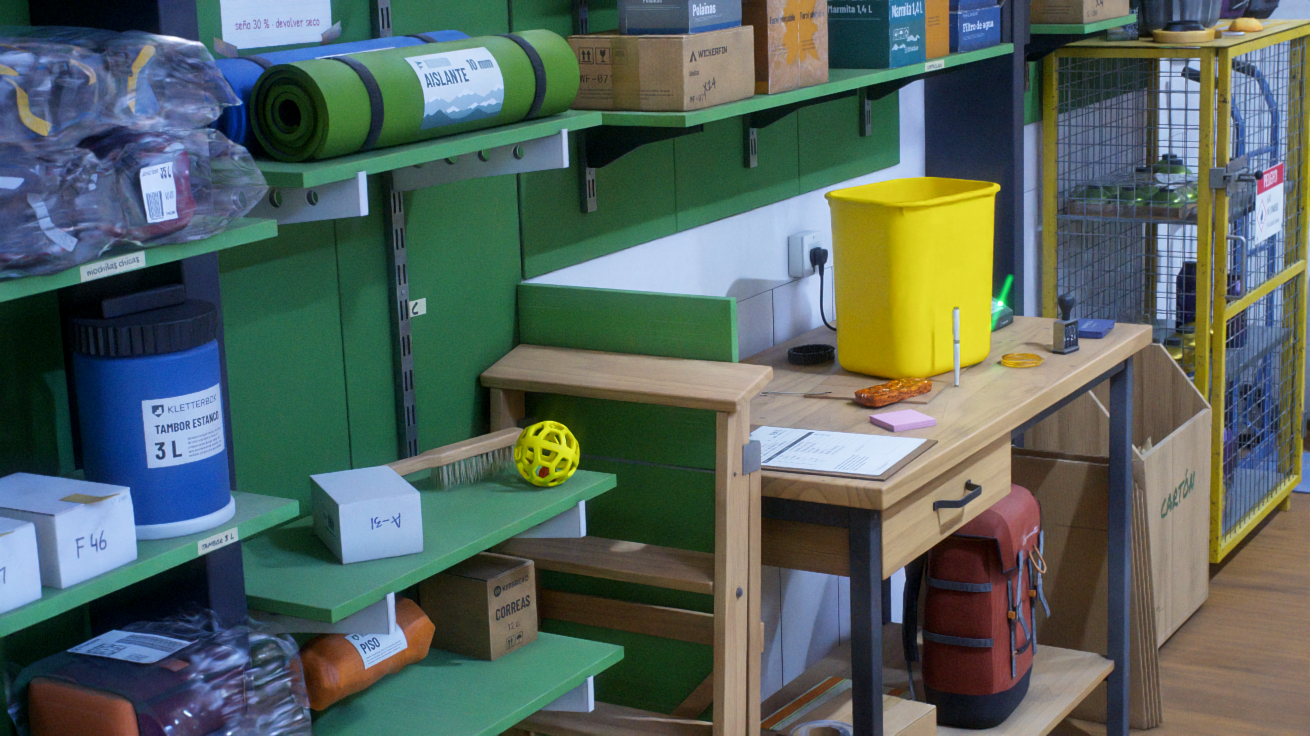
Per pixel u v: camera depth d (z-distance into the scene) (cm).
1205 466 492.6
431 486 294.0
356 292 290.2
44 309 242.2
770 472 311.5
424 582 302.1
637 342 314.0
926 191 380.4
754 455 302.7
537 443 288.0
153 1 227.9
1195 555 491.4
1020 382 360.5
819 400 353.4
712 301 306.0
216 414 220.9
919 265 355.7
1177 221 498.5
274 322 276.2
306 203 246.7
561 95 278.4
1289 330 552.3
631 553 310.7
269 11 270.5
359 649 266.1
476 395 316.4
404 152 249.7
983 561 375.3
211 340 219.2
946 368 365.0
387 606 253.2
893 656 420.2
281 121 243.2
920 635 431.2
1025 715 388.3
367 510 260.6
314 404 284.5
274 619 263.0
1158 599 469.4
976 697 379.9
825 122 409.2
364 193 243.2
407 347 298.7
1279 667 463.6
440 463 288.1
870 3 369.7
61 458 246.2
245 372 272.2
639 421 316.7
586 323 317.9
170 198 207.4
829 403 351.1
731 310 304.9
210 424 219.9
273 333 276.2
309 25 277.4
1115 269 554.3
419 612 276.1
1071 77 523.0
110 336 213.6
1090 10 462.1
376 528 261.5
